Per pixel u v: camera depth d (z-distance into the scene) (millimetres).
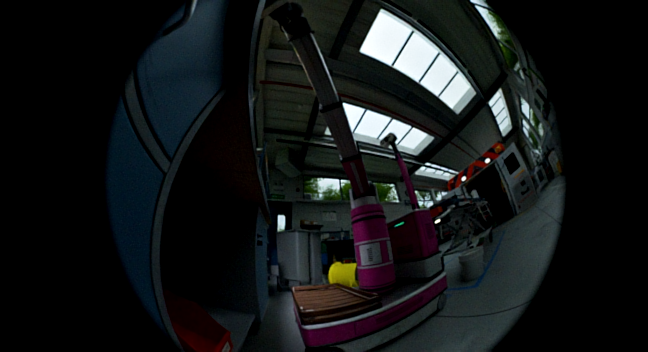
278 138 3186
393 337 327
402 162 999
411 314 404
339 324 337
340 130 561
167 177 92
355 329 335
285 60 1763
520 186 1378
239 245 635
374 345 296
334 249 3817
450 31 1091
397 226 879
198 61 87
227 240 619
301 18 229
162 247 292
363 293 550
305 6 1065
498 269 422
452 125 3182
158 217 70
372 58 2013
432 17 965
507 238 806
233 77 207
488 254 847
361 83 2410
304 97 2693
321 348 270
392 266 687
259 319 447
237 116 298
